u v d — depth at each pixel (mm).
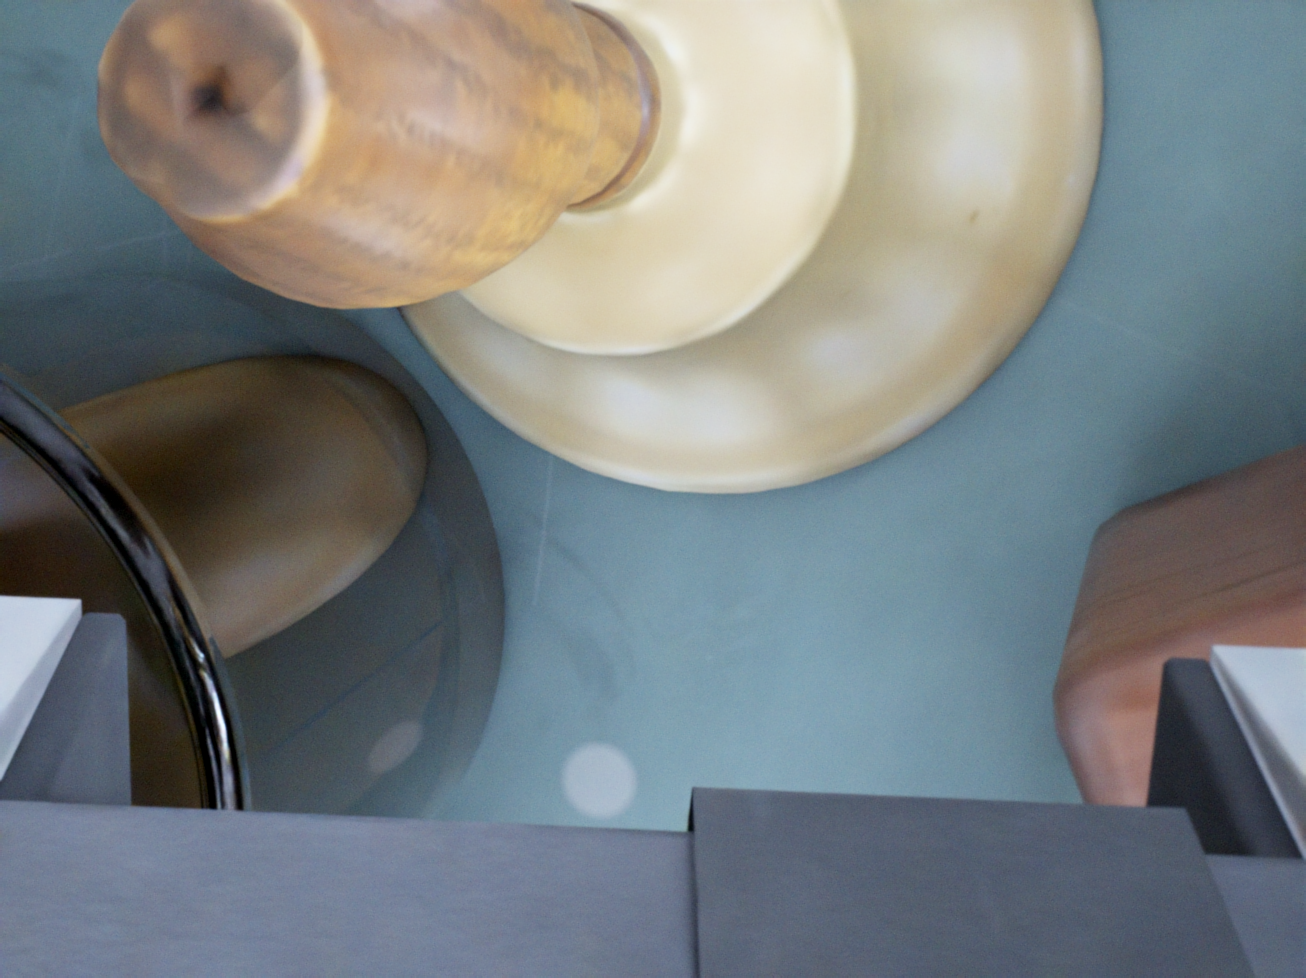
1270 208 277
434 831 62
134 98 141
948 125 263
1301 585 201
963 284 275
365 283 158
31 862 60
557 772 308
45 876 59
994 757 294
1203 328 281
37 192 314
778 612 298
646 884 59
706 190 234
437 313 293
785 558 297
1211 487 267
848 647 296
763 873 59
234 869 60
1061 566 289
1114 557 247
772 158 235
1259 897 59
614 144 209
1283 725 104
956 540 291
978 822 61
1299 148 276
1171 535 247
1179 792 110
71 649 113
